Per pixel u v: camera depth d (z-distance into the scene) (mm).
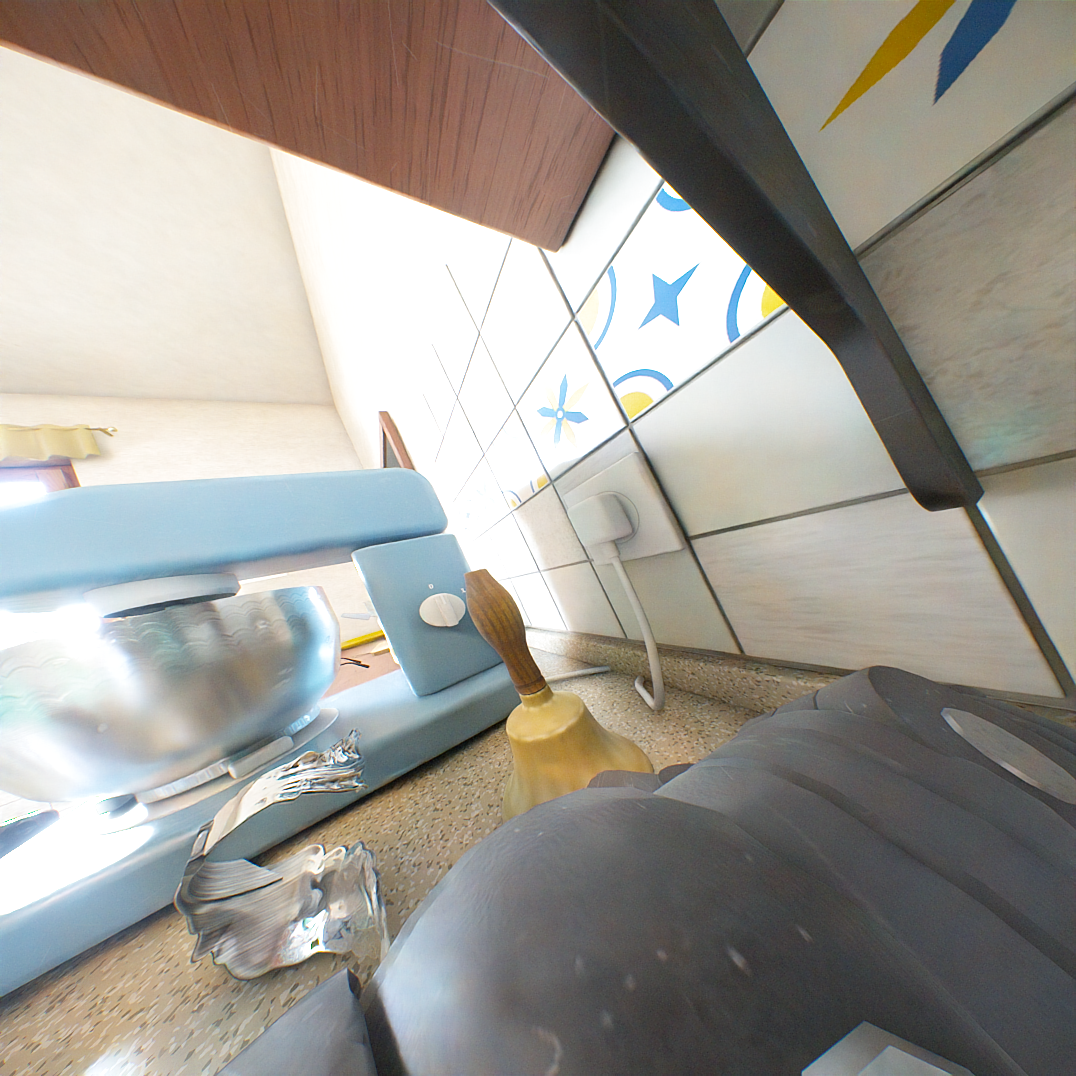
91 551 188
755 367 126
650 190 133
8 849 208
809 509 130
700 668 196
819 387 113
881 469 108
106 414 1201
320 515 250
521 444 287
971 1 70
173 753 171
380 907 102
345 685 526
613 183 144
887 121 83
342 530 254
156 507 206
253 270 931
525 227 160
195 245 839
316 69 98
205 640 182
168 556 203
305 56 95
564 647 350
